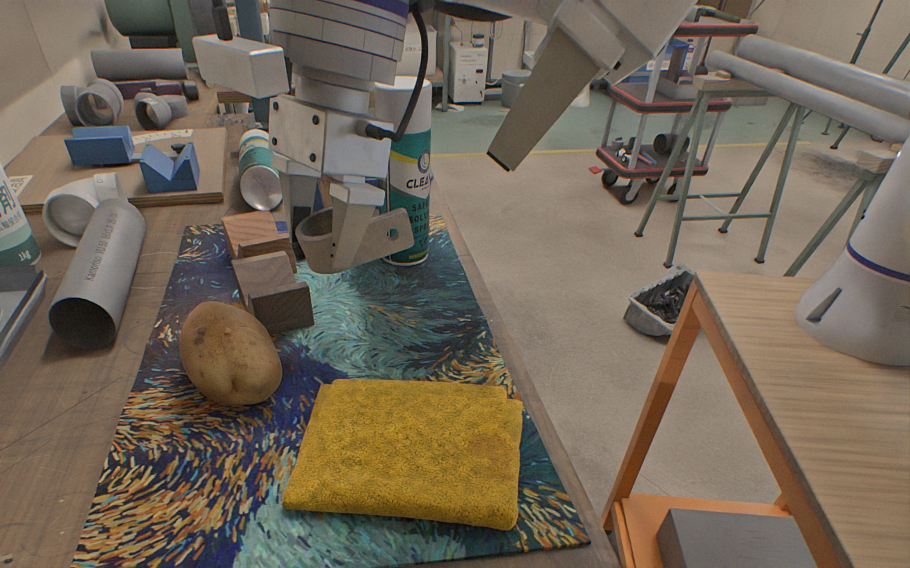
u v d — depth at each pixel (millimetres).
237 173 930
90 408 501
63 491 431
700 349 2104
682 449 1716
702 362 2045
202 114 1177
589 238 2786
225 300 631
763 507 1356
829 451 666
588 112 4461
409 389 499
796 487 654
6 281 631
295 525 406
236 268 594
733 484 1616
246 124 1131
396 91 563
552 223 2910
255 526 405
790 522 1194
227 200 847
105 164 908
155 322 596
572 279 2481
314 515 413
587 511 425
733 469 1659
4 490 431
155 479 434
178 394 510
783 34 4816
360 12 374
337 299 635
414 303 632
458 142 3859
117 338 580
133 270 637
